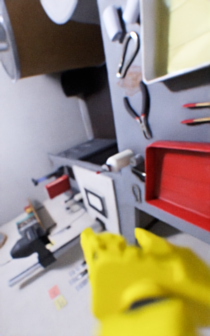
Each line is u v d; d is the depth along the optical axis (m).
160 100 0.250
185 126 0.239
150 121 0.293
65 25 0.725
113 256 0.062
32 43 0.712
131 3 0.181
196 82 0.191
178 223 0.376
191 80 0.195
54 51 0.811
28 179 1.688
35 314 0.782
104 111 1.478
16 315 0.801
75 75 1.234
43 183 1.822
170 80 0.218
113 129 1.521
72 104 1.580
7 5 0.559
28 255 0.814
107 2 0.223
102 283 0.064
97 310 0.068
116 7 0.217
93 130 1.840
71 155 1.402
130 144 0.381
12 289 0.959
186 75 0.196
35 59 0.798
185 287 0.054
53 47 0.786
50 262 0.985
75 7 0.448
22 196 1.735
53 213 1.636
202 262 0.063
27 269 0.944
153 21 0.179
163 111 0.257
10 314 0.814
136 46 0.224
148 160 0.316
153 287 0.055
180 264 0.053
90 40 0.861
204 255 0.781
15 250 0.789
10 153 1.453
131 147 0.384
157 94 0.249
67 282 0.905
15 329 0.736
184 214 0.312
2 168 1.470
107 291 0.064
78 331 0.662
